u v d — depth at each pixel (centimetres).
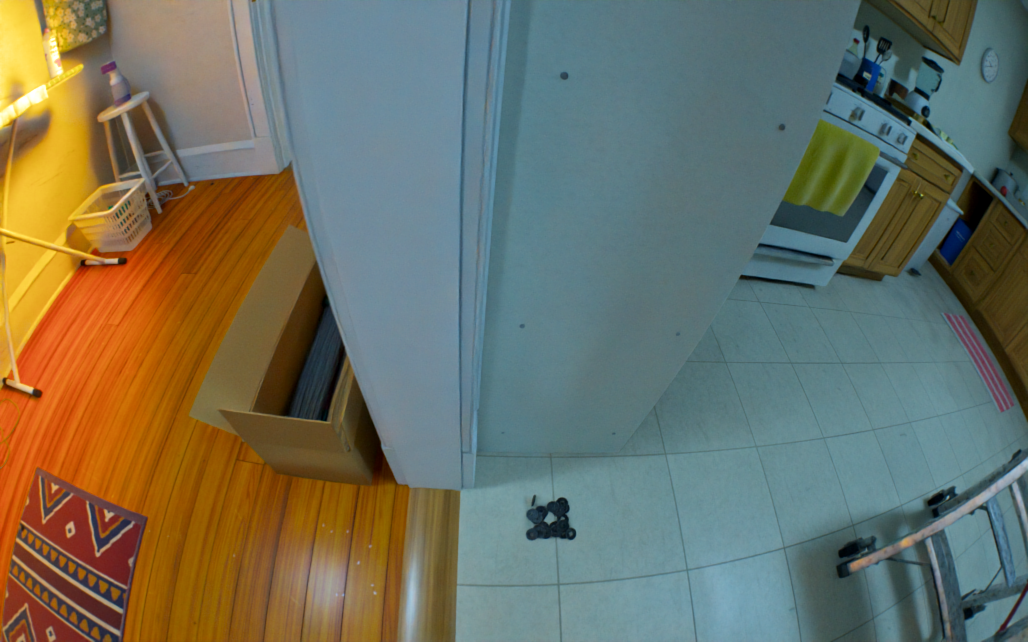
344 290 38.6
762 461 92.9
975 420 101.0
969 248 156.9
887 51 95.3
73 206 114.4
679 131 35.4
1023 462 29.2
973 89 98.8
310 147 27.0
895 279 171.1
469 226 33.8
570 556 76.3
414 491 83.6
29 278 91.6
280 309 88.7
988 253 137.7
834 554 72.6
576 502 84.9
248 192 164.7
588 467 91.0
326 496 80.4
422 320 42.1
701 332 59.3
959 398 110.2
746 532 79.4
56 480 62.9
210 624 55.0
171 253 132.1
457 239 34.2
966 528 67.4
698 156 37.4
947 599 35.2
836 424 101.3
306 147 27.4
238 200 159.8
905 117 82.4
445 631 63.4
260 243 138.5
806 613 63.0
